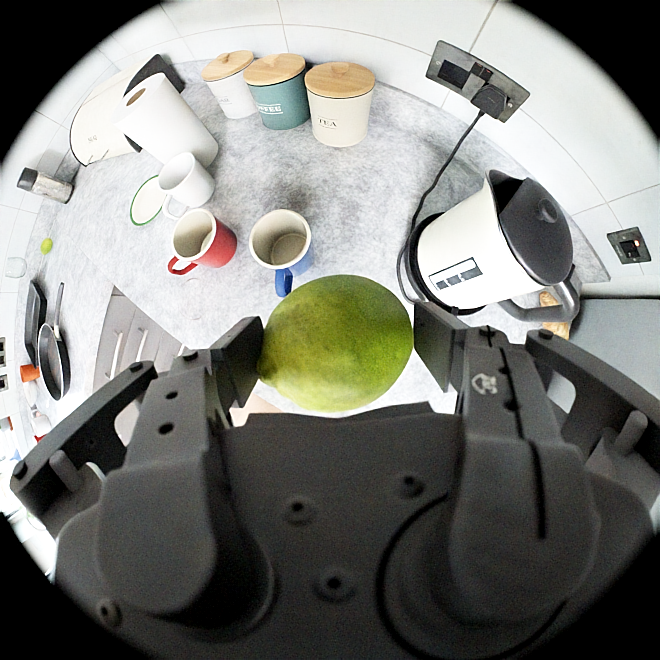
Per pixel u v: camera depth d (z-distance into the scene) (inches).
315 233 14.91
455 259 9.91
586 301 14.75
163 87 5.63
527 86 4.52
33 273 13.96
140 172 14.28
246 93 11.14
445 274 11.23
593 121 3.10
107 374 20.78
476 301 11.33
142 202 14.42
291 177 14.52
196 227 13.09
